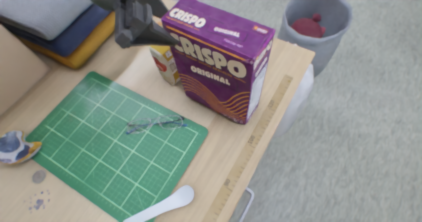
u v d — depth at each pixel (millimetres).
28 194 431
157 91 520
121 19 256
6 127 501
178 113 491
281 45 559
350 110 1450
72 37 504
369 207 1192
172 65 469
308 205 1215
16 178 447
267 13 1897
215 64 333
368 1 1888
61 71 565
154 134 468
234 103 403
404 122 1392
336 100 1489
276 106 483
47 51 545
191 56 356
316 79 1572
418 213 1166
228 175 424
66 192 428
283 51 550
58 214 411
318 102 1490
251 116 477
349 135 1376
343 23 1330
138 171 435
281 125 1168
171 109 496
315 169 1297
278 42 564
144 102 505
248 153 440
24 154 457
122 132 474
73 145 468
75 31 508
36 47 553
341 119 1426
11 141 473
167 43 325
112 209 406
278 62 536
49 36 462
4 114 517
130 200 411
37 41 525
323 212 1195
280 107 482
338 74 1580
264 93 500
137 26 252
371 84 1527
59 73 563
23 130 495
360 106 1459
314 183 1263
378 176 1259
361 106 1458
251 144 448
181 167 433
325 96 1507
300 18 1411
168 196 410
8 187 440
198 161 440
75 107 510
